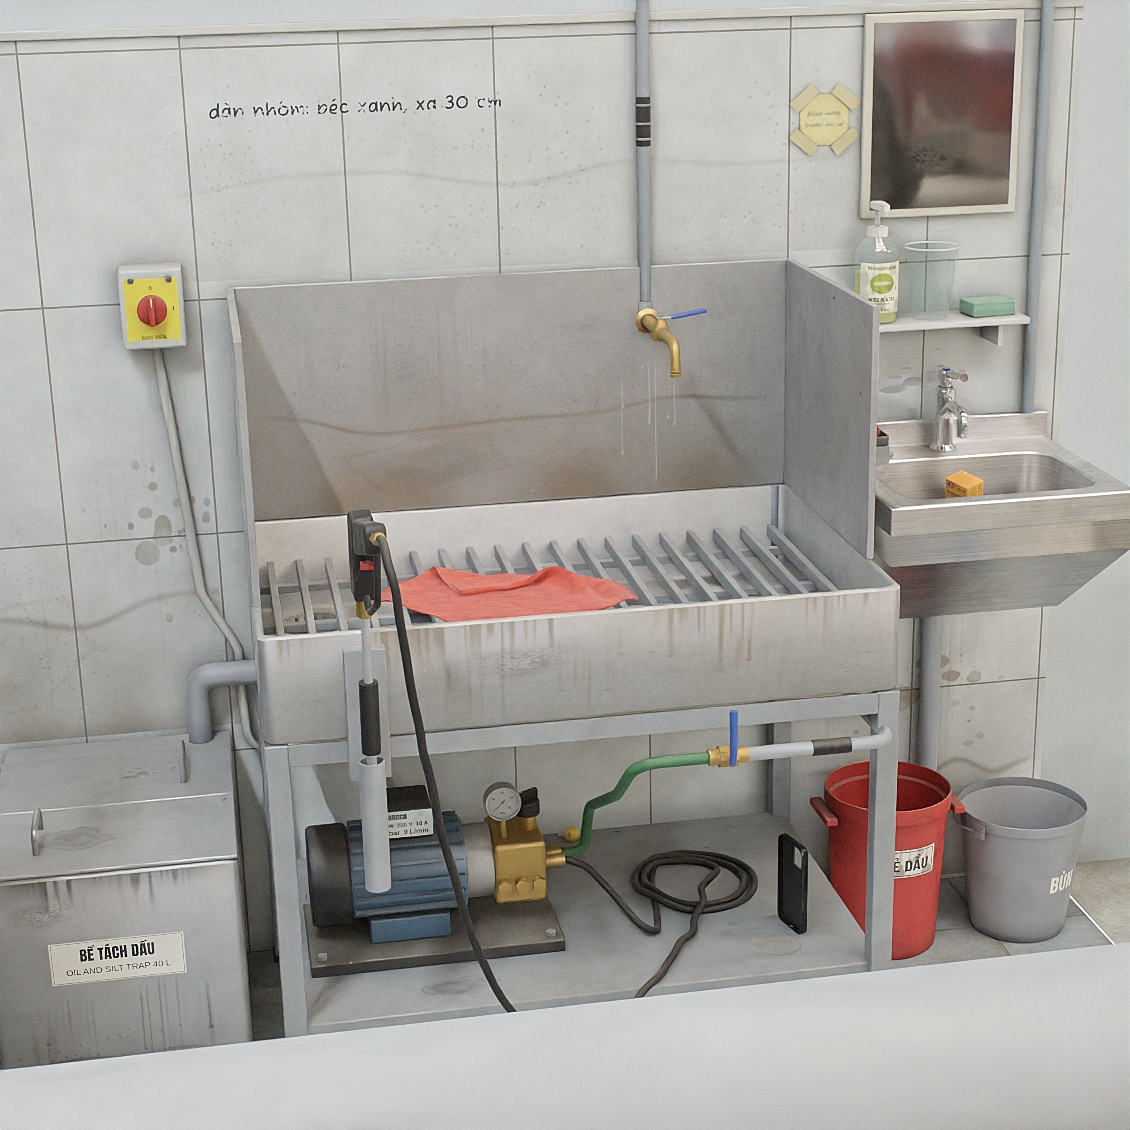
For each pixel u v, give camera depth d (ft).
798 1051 0.482
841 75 11.074
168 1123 0.458
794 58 10.999
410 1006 10.180
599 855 11.765
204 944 10.042
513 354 11.154
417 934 10.680
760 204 11.211
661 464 11.504
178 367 10.902
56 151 10.453
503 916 10.922
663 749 12.114
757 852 11.757
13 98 10.337
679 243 11.195
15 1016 9.975
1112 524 10.814
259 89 10.542
